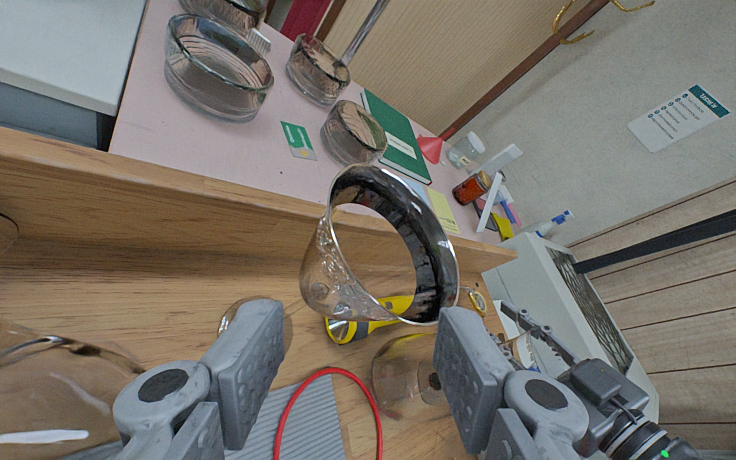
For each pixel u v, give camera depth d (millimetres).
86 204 177
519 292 753
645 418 282
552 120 1267
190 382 56
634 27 1085
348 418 285
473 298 474
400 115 894
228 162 387
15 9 299
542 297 710
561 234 1182
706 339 853
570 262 1015
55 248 202
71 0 348
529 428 55
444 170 984
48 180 154
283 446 232
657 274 951
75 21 338
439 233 171
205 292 253
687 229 788
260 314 81
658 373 920
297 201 249
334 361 305
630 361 878
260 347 74
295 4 1200
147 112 343
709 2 941
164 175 181
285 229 264
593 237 1099
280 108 525
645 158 1012
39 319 181
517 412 57
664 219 955
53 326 183
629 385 307
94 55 333
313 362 289
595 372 307
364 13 989
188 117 379
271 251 299
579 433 52
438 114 1504
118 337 201
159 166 182
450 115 1531
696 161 916
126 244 226
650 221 981
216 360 63
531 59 1106
